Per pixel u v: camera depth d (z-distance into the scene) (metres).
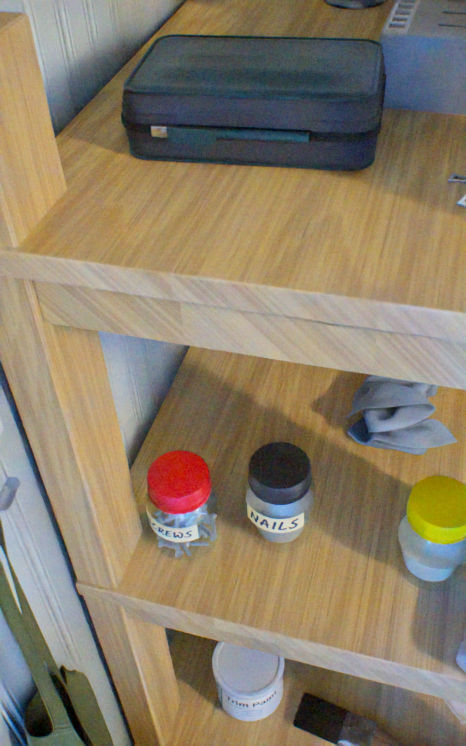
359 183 0.431
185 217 0.413
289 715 0.913
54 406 0.485
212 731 0.904
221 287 0.372
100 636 0.712
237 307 0.378
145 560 0.657
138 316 0.414
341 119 0.420
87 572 0.630
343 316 0.362
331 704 0.905
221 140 0.443
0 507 0.384
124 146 0.479
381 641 0.593
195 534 0.629
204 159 0.455
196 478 0.613
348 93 0.417
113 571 0.623
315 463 0.727
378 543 0.658
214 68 0.452
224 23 0.635
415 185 0.426
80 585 0.643
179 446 0.752
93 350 0.515
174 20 0.646
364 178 0.435
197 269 0.377
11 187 0.385
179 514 0.674
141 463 0.738
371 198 0.418
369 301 0.353
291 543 0.663
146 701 0.793
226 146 0.445
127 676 0.761
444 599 0.616
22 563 0.559
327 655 0.601
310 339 0.389
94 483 0.553
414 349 0.374
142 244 0.396
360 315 0.359
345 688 0.934
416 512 0.579
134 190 0.437
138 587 0.638
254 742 0.892
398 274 0.366
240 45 0.478
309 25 0.621
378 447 0.732
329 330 0.381
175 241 0.396
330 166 0.442
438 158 0.448
